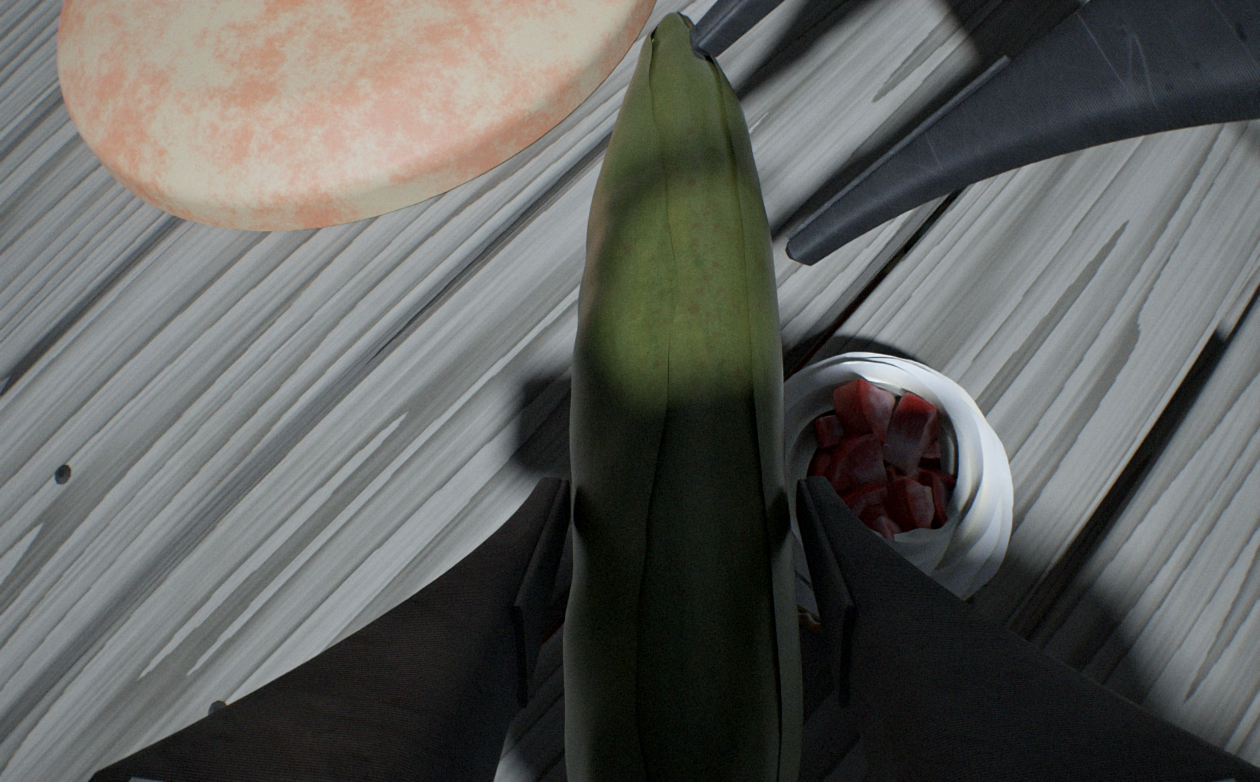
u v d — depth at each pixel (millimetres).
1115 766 70
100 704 260
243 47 315
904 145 156
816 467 226
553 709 253
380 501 280
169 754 74
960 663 89
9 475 293
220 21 321
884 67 329
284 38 314
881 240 302
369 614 267
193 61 315
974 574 218
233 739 77
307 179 304
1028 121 141
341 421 291
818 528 129
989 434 231
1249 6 117
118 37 325
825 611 119
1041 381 279
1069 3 337
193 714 258
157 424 296
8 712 264
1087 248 295
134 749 255
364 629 99
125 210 332
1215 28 121
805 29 339
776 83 330
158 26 324
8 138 355
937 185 155
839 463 221
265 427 292
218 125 306
